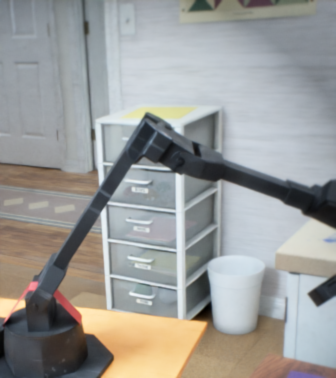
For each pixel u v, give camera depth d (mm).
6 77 5568
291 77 2563
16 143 5759
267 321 2919
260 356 2657
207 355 2689
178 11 2709
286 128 2639
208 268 2793
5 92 5636
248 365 2601
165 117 2570
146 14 2786
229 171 965
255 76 2633
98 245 3914
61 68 5243
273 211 2787
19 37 5361
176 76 2809
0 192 5084
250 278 2707
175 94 2839
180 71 2792
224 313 2800
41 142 5609
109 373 1096
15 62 5468
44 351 1056
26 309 1052
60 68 5248
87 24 5106
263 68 2607
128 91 2954
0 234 4209
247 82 2658
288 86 2580
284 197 973
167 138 926
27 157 5748
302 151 2637
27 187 5176
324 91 2518
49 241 4032
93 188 5029
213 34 2665
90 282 3430
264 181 966
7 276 3577
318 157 2612
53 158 5600
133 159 966
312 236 1260
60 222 4338
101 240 3988
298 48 2514
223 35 2645
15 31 5361
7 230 4271
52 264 1040
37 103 5491
